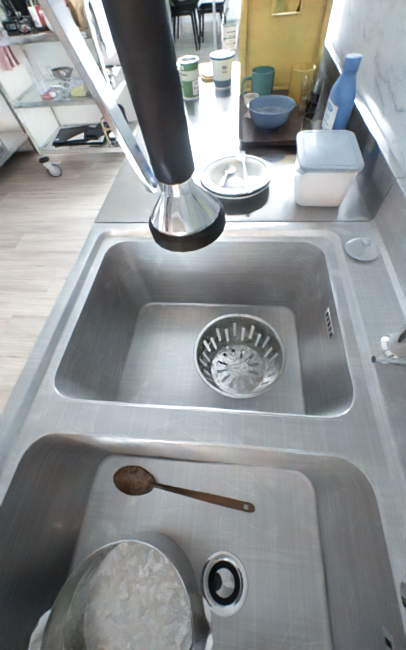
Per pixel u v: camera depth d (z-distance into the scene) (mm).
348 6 831
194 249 228
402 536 314
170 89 153
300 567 487
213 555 503
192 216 214
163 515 544
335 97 607
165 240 224
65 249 1912
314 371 592
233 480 568
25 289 1726
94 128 2284
